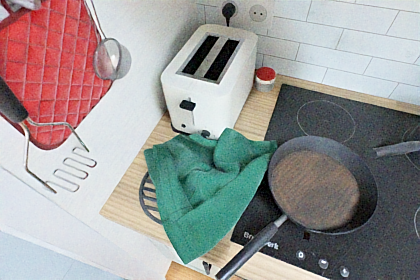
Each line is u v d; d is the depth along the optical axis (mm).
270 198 579
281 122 712
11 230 378
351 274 481
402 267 484
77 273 1323
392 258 494
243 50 617
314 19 664
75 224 497
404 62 661
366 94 775
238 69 575
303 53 751
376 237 519
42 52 317
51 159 412
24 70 302
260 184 594
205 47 670
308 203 563
